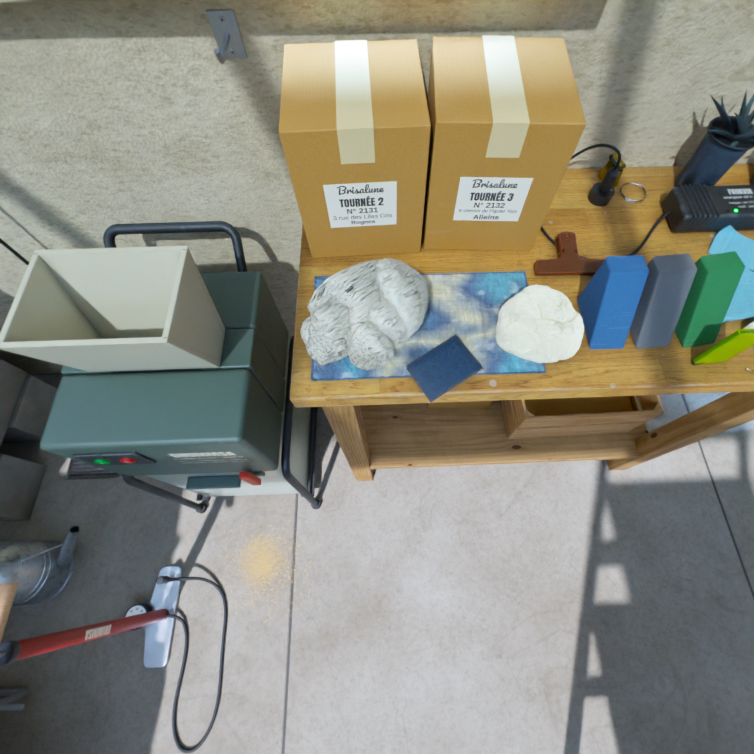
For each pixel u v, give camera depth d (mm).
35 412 1421
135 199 872
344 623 1269
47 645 825
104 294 744
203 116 717
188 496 1422
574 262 720
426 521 1393
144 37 608
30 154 770
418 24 606
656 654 1240
